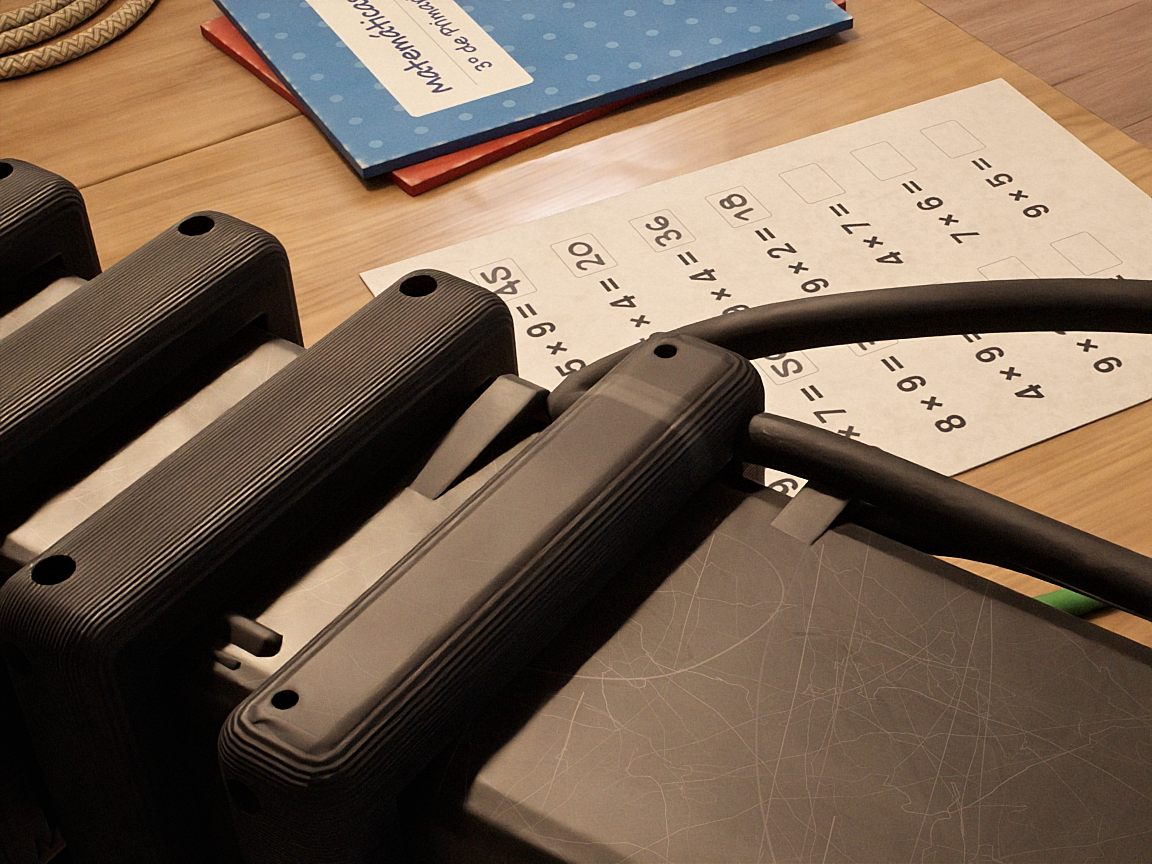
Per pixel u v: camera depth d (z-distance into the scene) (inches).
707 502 7.14
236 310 8.02
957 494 6.97
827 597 6.81
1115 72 93.97
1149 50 95.45
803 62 37.30
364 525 7.16
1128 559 6.74
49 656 6.48
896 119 35.82
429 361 7.48
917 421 29.81
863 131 35.52
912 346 31.10
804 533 7.03
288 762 5.96
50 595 6.53
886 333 7.44
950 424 29.76
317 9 37.61
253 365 7.93
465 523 6.67
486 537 6.62
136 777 6.82
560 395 7.56
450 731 6.29
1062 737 6.36
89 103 36.05
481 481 7.33
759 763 6.28
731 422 7.23
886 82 36.81
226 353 7.98
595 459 6.91
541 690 6.49
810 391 30.29
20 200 8.43
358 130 34.62
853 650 6.63
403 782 6.16
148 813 6.94
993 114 35.97
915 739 6.35
